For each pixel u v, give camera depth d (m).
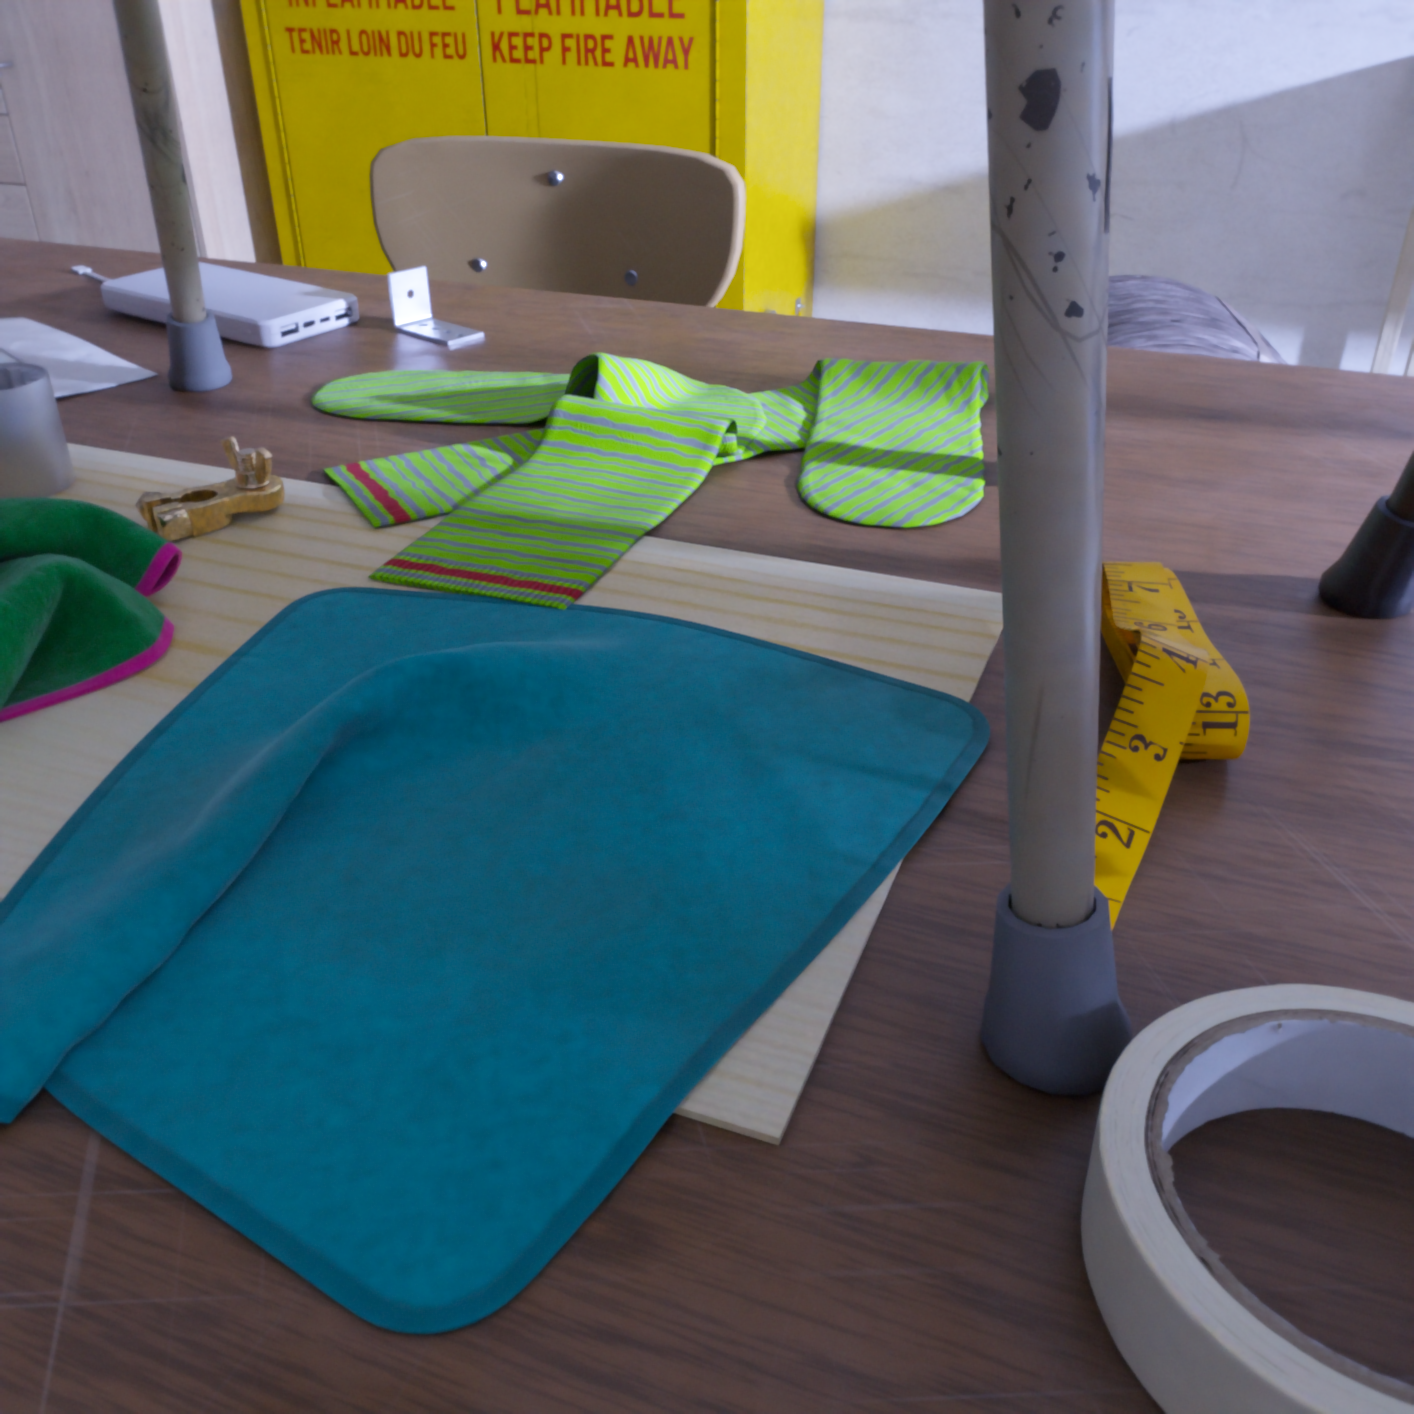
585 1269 0.234
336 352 0.728
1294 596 0.465
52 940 0.294
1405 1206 0.245
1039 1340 0.222
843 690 0.402
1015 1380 0.216
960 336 0.752
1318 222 2.536
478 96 2.556
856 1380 0.216
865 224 2.856
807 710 0.392
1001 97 0.195
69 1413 0.212
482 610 0.449
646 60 2.403
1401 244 2.503
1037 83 0.191
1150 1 2.465
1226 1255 0.236
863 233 2.867
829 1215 0.244
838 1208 0.245
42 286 0.861
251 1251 0.238
